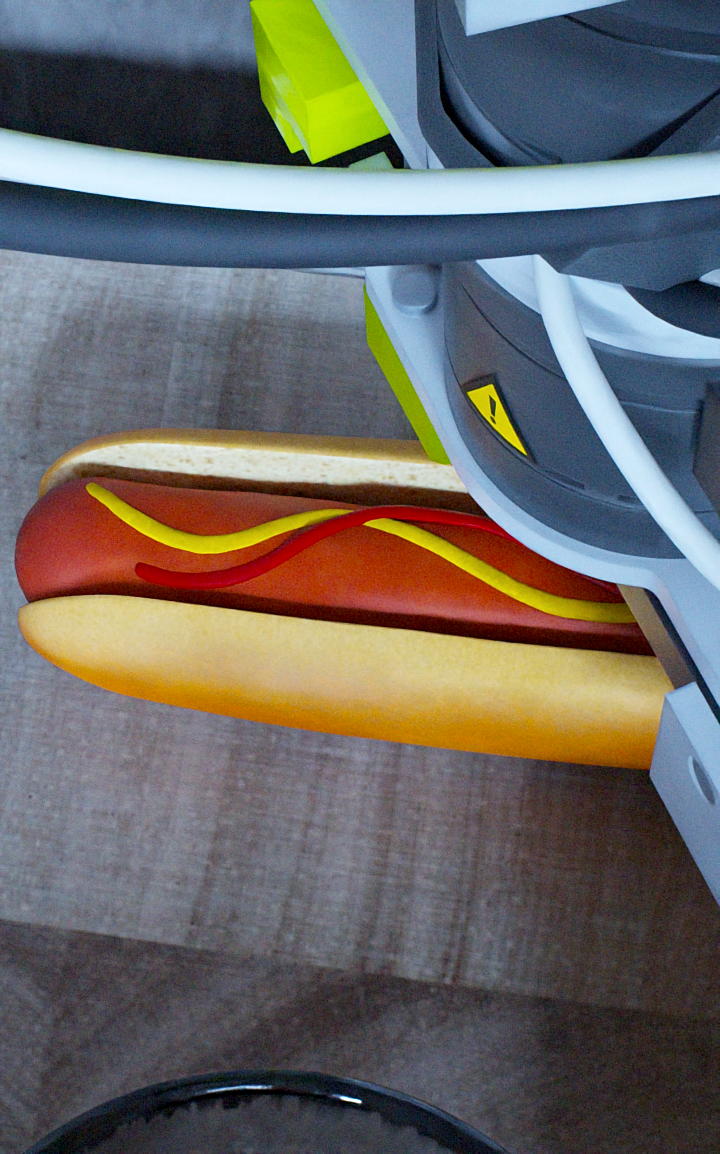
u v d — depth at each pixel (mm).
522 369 267
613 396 238
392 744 382
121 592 368
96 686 390
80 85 529
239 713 371
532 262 242
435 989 361
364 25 334
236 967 365
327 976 363
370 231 178
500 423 281
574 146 225
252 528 367
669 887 367
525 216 180
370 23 334
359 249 179
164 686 367
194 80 520
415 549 364
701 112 210
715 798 285
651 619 298
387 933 366
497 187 175
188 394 417
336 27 336
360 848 373
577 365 238
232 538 366
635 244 222
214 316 425
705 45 204
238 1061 357
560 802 375
